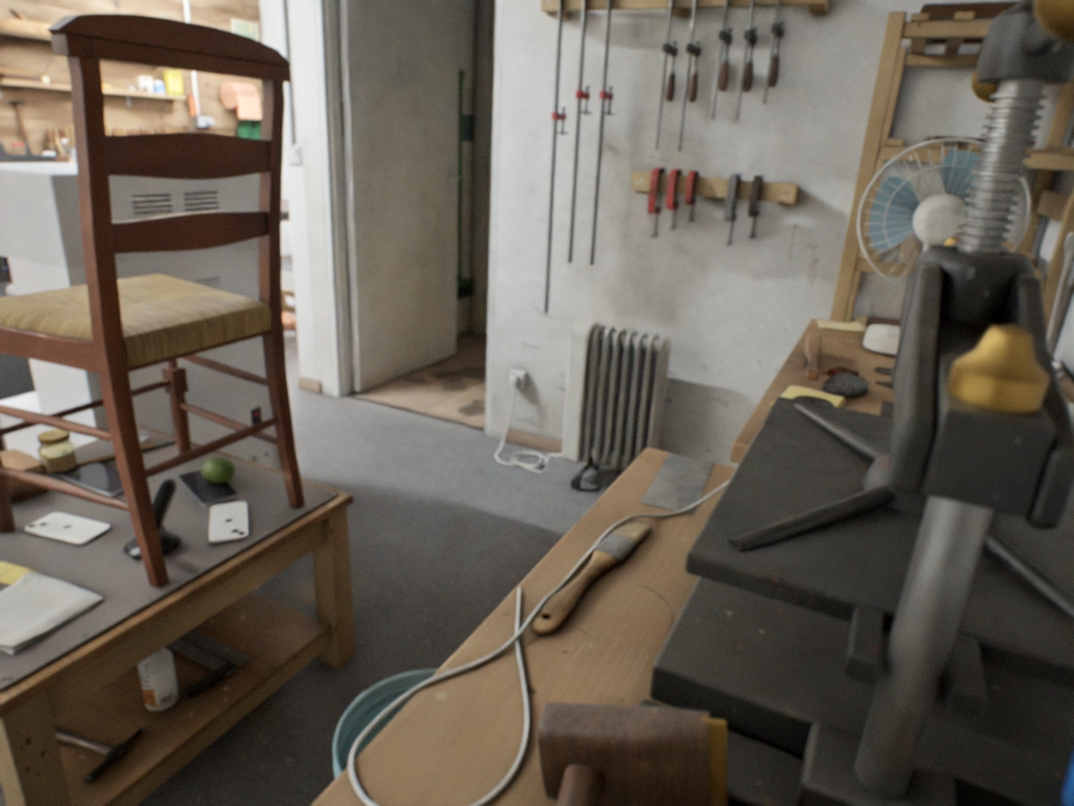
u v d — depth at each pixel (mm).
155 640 1217
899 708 366
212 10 5665
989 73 440
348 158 3110
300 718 1545
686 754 382
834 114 2124
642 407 2469
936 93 1994
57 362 1139
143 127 5312
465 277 4485
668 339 2447
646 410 2493
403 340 3700
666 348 2424
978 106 1959
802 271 2296
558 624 579
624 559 680
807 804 395
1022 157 448
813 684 465
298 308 3367
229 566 1304
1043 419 292
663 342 2397
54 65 4724
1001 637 386
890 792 383
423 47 3358
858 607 406
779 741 449
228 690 1441
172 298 1351
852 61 2064
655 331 2586
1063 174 1863
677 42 2216
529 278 2759
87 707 1380
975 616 403
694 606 539
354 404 3341
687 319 2519
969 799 403
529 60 2506
